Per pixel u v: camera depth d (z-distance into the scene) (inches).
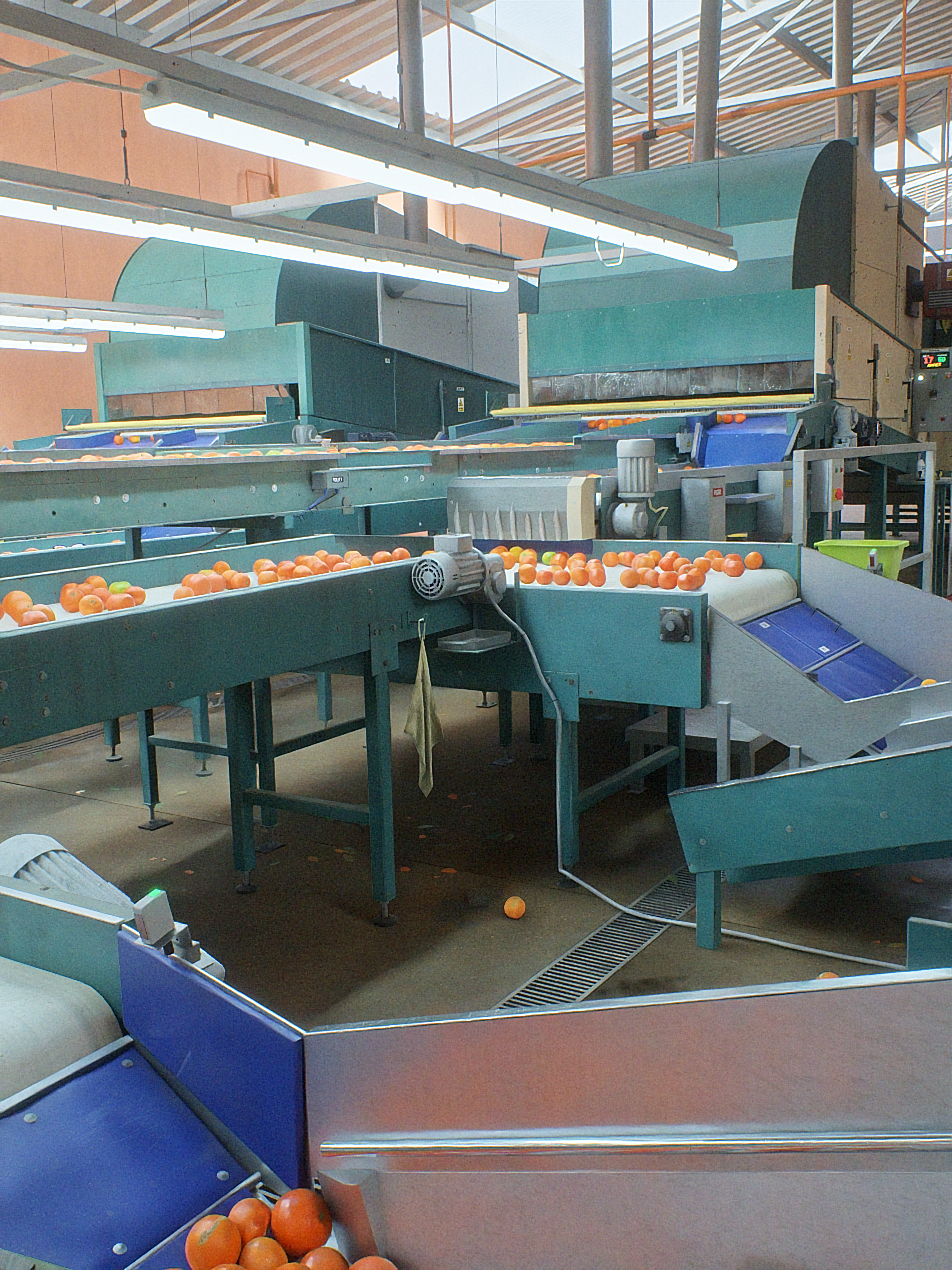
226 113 114.61
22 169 150.32
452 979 120.27
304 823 171.77
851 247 304.59
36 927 64.05
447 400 349.67
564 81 497.20
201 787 191.74
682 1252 41.72
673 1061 41.67
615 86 512.62
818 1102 39.01
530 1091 45.12
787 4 445.45
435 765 200.84
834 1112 38.77
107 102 390.22
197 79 112.89
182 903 142.64
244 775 143.29
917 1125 37.37
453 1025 46.64
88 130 384.71
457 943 128.92
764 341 273.27
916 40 527.57
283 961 125.66
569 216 170.76
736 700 130.88
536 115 527.95
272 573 124.09
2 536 118.86
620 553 167.17
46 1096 56.31
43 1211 50.11
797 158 282.77
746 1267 40.36
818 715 126.26
